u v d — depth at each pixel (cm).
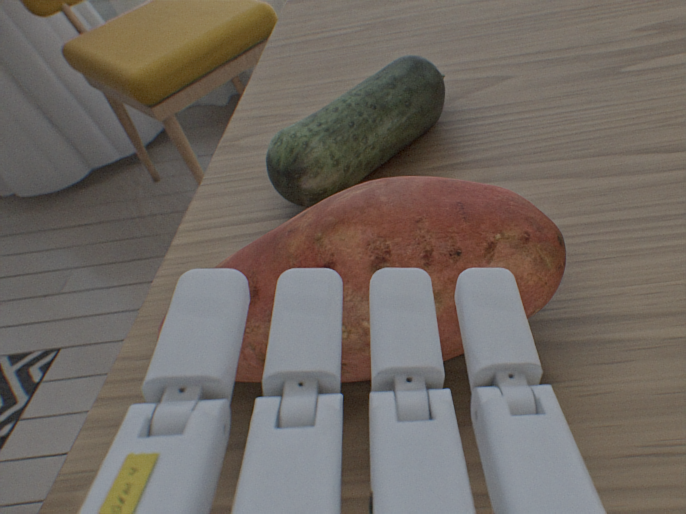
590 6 51.3
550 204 34.7
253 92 51.0
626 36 46.7
